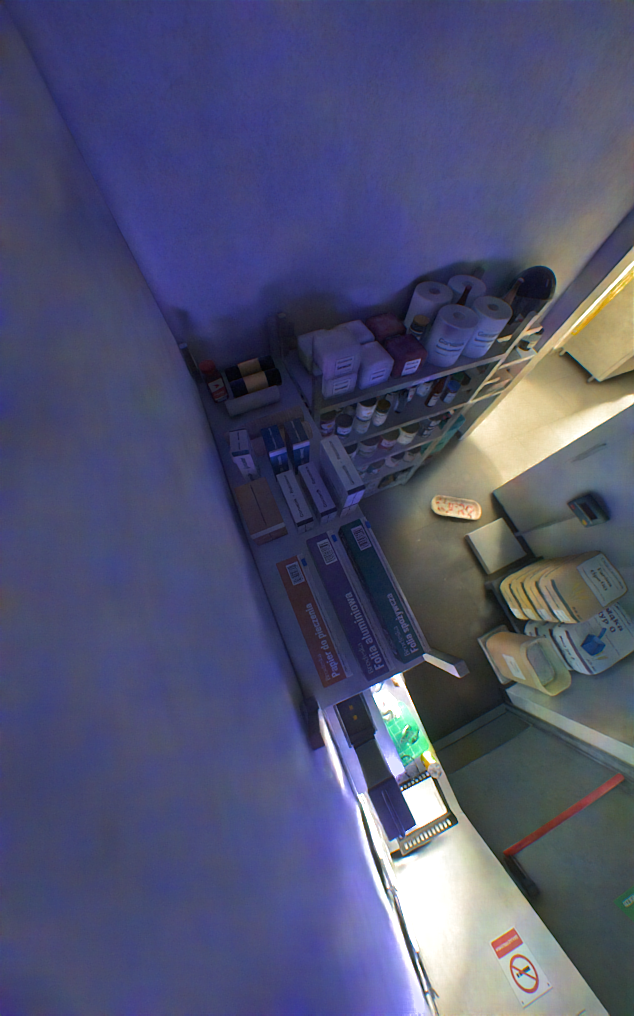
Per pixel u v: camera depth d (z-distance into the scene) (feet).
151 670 0.581
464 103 2.199
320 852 1.112
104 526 0.620
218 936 0.422
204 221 2.373
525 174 2.916
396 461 7.181
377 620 2.689
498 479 9.372
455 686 7.083
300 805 1.132
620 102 2.530
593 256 4.512
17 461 0.435
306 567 2.602
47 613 0.391
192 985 0.341
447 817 3.898
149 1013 0.278
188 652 0.779
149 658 0.592
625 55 2.200
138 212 2.143
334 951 0.816
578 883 3.007
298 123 2.005
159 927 0.338
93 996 0.242
